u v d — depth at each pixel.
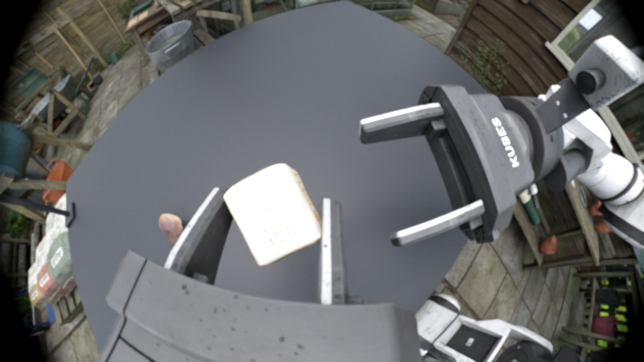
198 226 0.074
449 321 0.360
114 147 0.309
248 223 0.089
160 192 0.294
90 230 0.215
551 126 0.077
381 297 0.276
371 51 0.498
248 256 0.280
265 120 0.371
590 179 0.089
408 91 0.446
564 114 0.063
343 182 0.340
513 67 0.731
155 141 0.331
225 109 0.374
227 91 0.393
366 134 0.131
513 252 1.129
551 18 0.301
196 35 0.994
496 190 0.091
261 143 0.352
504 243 1.155
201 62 0.434
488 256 1.108
